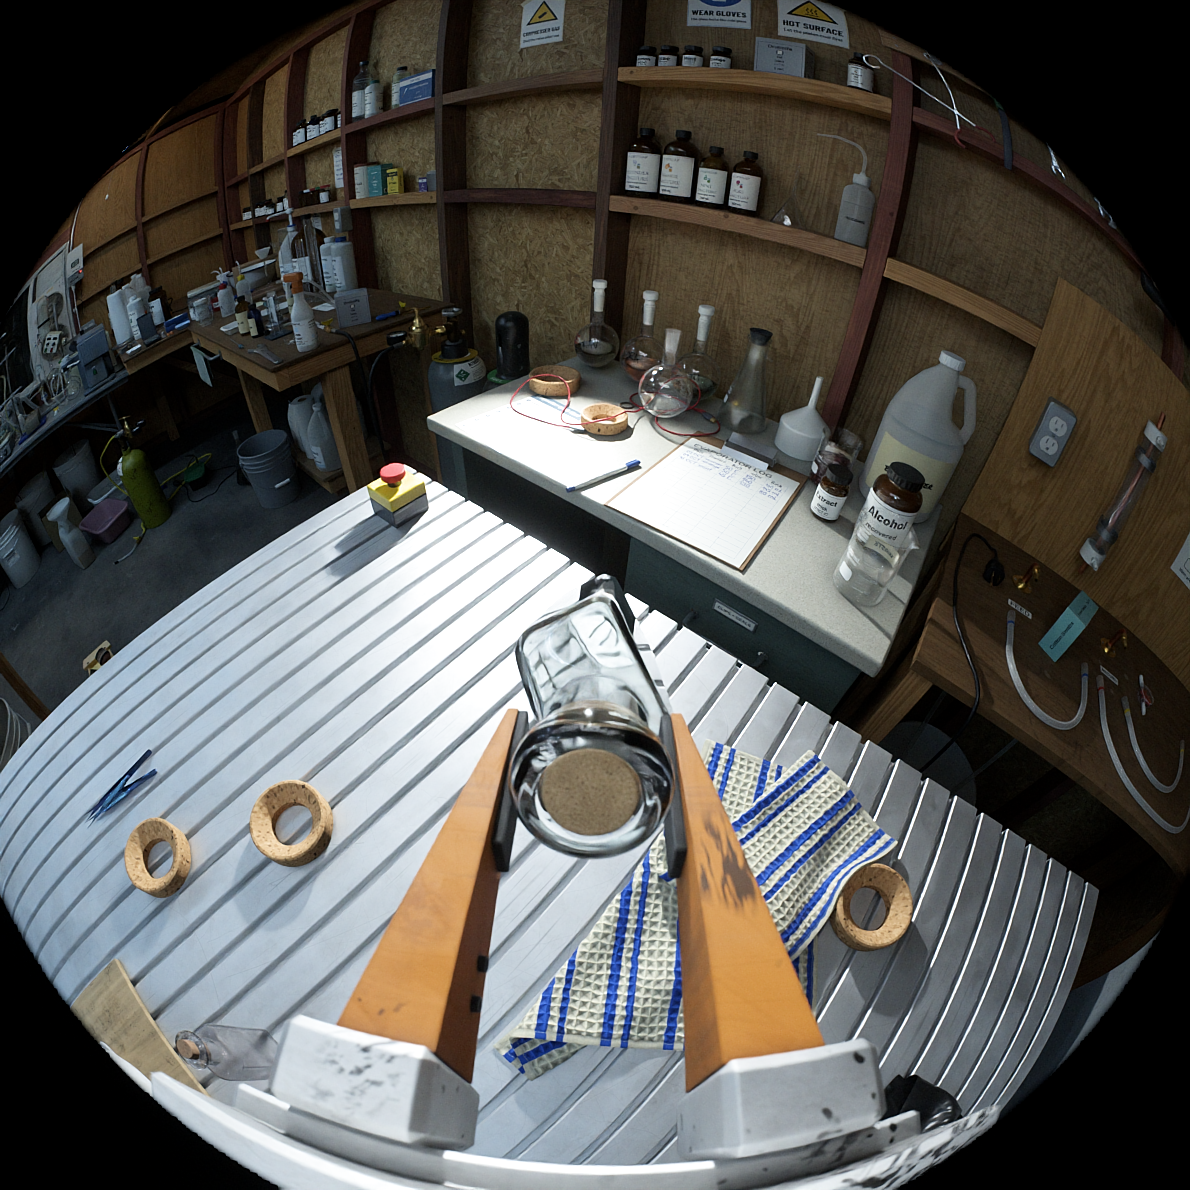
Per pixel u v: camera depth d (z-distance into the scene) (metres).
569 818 0.075
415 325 1.200
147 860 0.391
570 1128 0.285
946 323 0.723
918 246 0.667
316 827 0.436
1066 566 0.709
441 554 0.730
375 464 2.199
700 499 0.784
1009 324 0.584
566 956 0.404
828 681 0.691
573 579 0.707
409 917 0.057
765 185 0.773
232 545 1.927
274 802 0.451
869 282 0.714
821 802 0.490
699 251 0.959
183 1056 0.180
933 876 0.436
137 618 1.622
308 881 0.426
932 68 0.331
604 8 0.593
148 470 1.851
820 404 1.004
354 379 2.279
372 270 1.670
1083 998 0.328
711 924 0.058
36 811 0.376
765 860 0.445
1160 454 0.456
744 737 0.554
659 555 0.782
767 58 0.514
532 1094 0.306
